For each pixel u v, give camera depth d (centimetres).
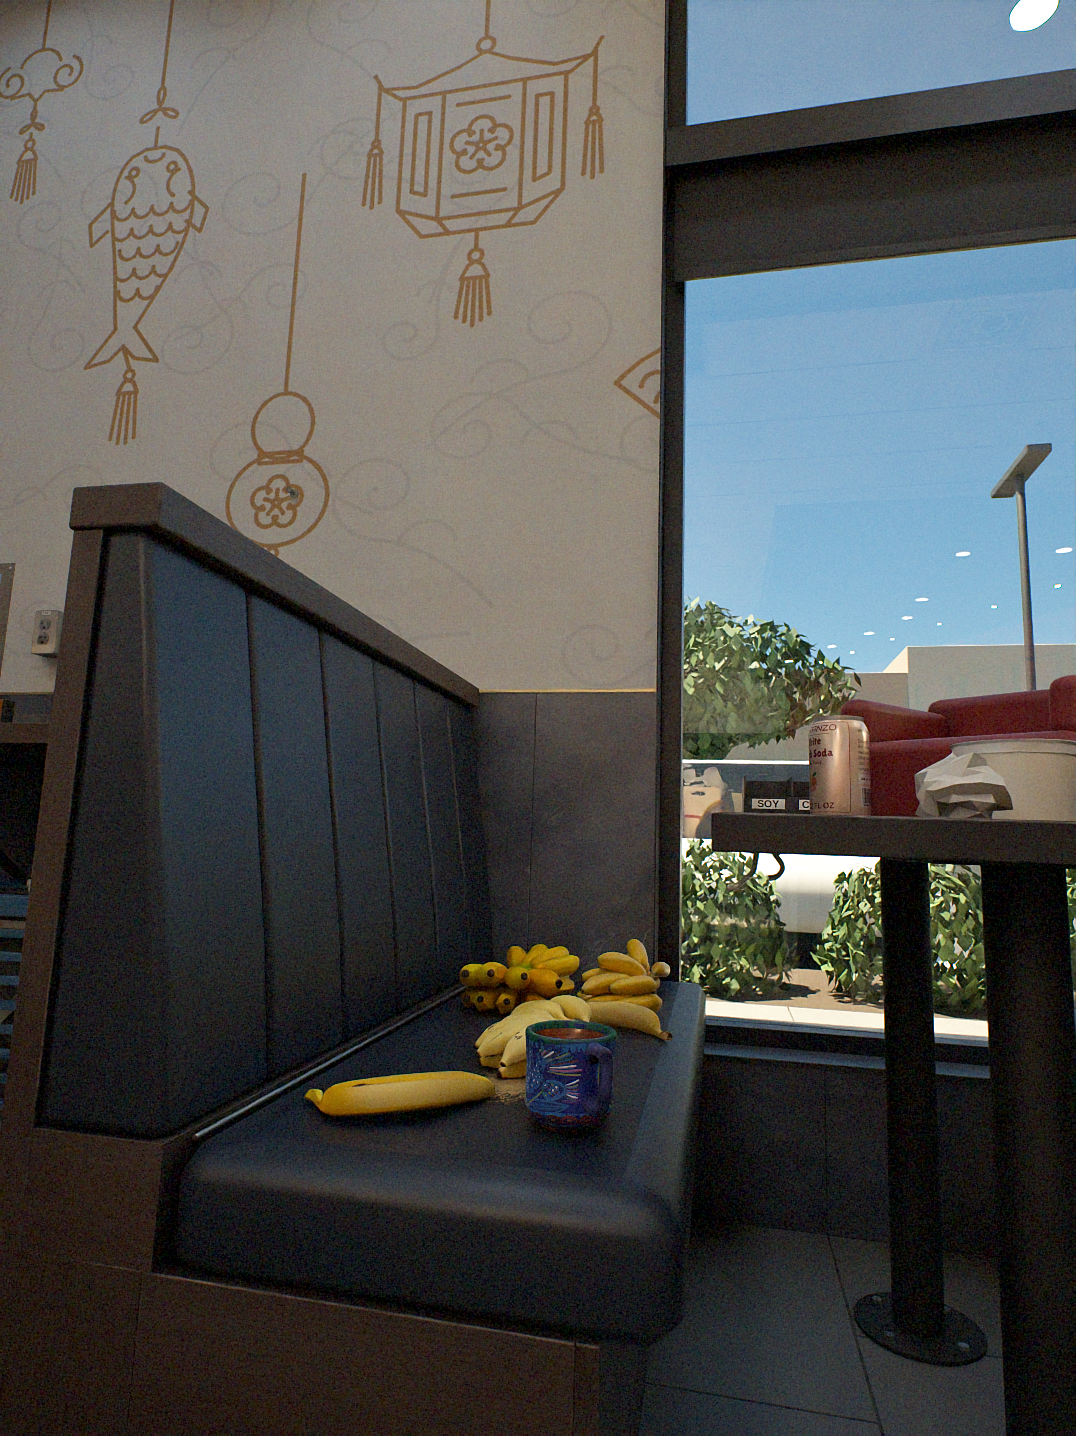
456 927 156.8
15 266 244.4
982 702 121.1
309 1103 84.7
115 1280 71.0
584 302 203.4
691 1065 108.3
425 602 200.1
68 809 79.2
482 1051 97.7
